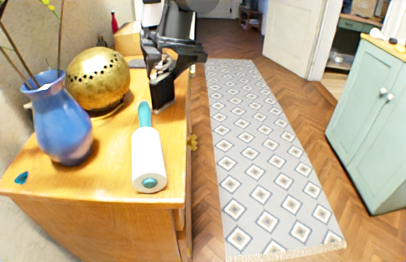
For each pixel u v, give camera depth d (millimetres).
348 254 924
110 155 375
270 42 2901
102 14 812
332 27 2053
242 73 2564
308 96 2196
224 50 3254
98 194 310
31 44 415
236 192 1266
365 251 921
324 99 2163
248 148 1559
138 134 348
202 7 274
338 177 1339
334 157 1489
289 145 1584
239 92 2192
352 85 1229
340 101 1369
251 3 4229
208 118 1846
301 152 1527
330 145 1593
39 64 455
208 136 1666
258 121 1813
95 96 413
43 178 326
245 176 1360
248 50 3298
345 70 2922
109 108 488
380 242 946
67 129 297
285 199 1218
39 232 434
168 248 472
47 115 275
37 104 265
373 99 1046
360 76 1143
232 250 992
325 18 1990
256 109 1954
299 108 2000
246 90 2229
